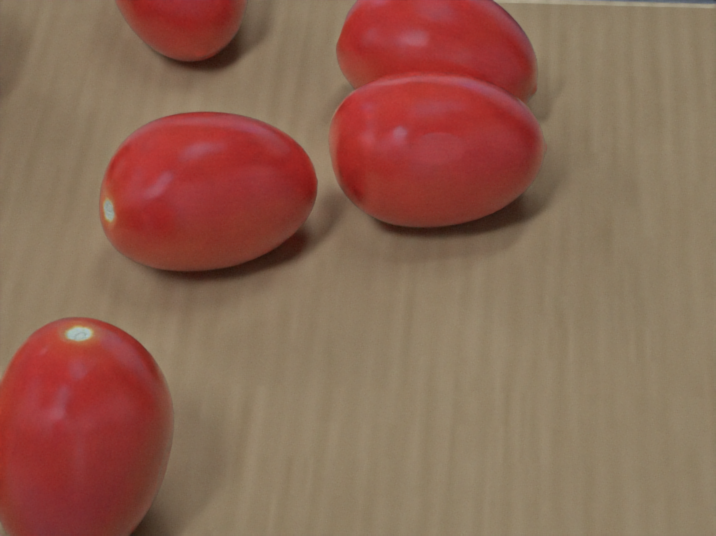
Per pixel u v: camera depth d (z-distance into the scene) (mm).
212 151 652
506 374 645
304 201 670
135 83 755
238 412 637
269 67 761
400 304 669
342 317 666
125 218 653
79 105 747
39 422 559
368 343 657
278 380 646
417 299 671
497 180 670
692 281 674
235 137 658
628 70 756
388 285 676
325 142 729
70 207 707
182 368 651
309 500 610
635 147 724
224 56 766
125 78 757
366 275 680
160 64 763
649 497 608
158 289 677
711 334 656
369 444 626
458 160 663
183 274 682
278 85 753
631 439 624
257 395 642
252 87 752
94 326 577
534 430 628
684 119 735
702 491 609
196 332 662
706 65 758
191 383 646
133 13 744
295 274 681
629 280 675
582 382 642
